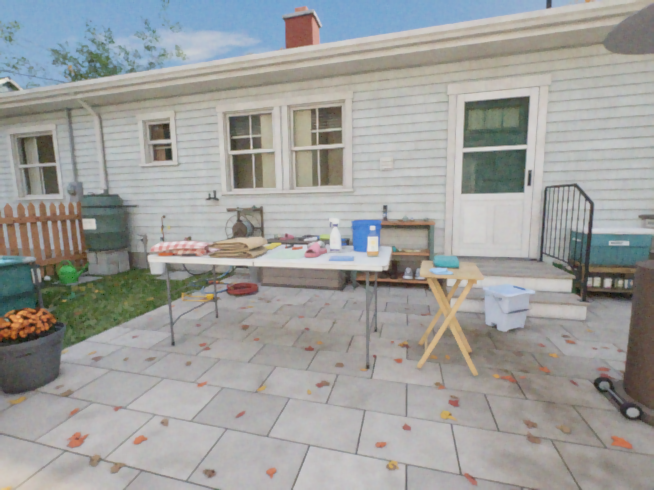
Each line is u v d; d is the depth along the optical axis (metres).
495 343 2.435
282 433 1.535
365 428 1.558
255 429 1.566
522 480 1.257
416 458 1.373
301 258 2.181
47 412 1.721
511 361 2.165
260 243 2.318
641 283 1.602
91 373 2.110
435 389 1.866
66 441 1.508
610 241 3.277
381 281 4.343
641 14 1.443
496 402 1.738
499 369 2.077
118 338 2.653
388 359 2.227
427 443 1.456
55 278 4.827
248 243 2.202
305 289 4.017
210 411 1.706
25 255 4.514
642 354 1.597
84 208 4.804
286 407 1.727
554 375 1.986
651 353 1.557
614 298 3.454
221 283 4.337
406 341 2.506
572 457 1.364
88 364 2.231
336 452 1.413
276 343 2.508
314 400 1.784
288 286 4.120
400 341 2.504
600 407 1.682
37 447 1.473
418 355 2.275
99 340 2.620
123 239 5.130
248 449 1.439
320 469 1.326
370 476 1.288
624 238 3.242
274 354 2.329
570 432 1.503
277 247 2.720
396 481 1.262
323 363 2.187
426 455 1.388
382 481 1.264
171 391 1.893
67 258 5.038
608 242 3.284
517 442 1.452
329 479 1.277
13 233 4.372
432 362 2.175
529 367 2.084
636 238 3.215
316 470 1.321
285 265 2.090
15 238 4.395
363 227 2.358
